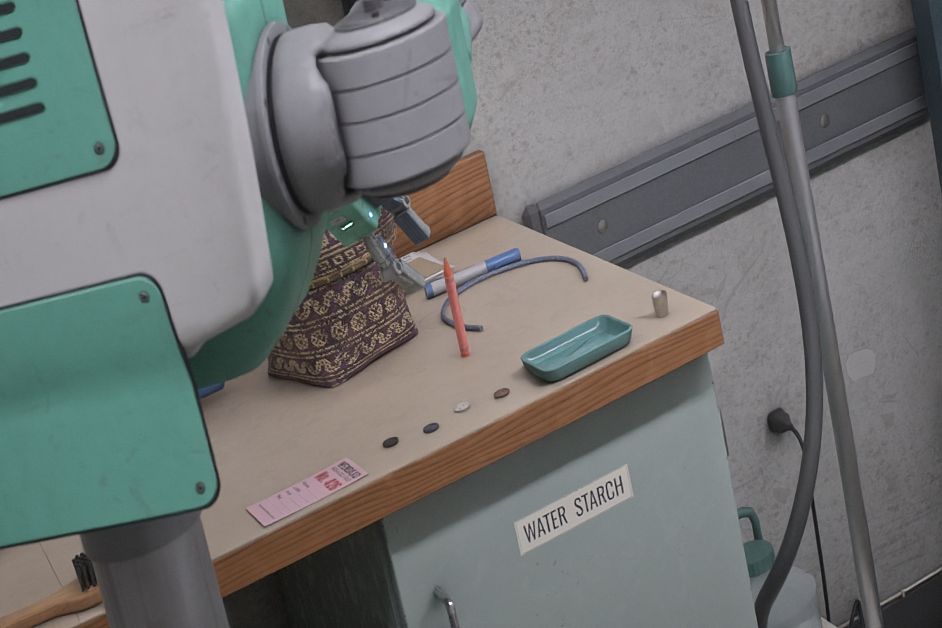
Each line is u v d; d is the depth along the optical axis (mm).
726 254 2882
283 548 1964
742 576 2220
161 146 1316
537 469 2102
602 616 2155
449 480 2026
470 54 1525
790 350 2946
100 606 1918
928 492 3081
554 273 2407
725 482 2196
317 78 1391
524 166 2739
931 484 3081
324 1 2599
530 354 2139
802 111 2880
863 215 2968
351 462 2052
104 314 1370
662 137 2818
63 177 1337
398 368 2274
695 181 2824
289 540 1966
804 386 2964
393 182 1388
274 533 1958
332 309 2271
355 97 1380
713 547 2200
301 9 2588
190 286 1350
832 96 2898
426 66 1381
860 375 3001
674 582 2186
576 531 2129
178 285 1352
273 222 1416
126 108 1311
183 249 1341
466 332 2313
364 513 1993
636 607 2171
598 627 2155
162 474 1404
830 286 2960
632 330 2147
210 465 1396
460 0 1754
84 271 1363
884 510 3051
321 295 2267
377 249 2133
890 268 3000
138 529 1497
